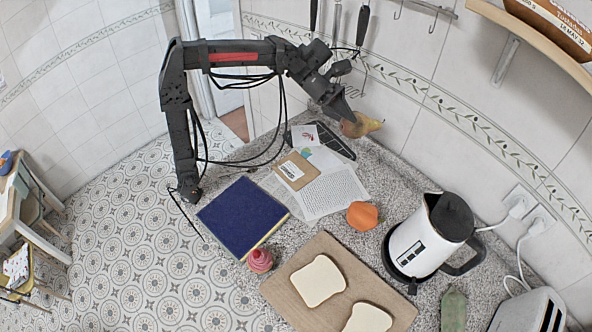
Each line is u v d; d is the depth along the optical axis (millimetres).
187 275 1343
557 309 222
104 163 1854
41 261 1205
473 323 407
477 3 192
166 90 389
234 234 597
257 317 1197
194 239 1511
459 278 498
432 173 649
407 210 649
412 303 474
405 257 472
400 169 729
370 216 560
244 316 1198
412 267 466
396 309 456
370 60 621
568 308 281
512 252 473
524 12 160
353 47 640
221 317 1186
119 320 1076
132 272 1312
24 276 704
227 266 550
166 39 1659
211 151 2047
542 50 150
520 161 390
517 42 201
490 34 323
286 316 460
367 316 442
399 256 491
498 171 456
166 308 1186
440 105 522
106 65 1405
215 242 591
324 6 623
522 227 435
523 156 379
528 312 271
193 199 653
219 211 641
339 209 657
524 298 322
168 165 1943
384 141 748
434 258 413
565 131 257
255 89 1235
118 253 1390
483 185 512
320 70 801
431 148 611
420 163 670
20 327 724
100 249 1389
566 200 292
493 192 491
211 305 1229
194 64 397
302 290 488
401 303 464
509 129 388
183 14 1489
